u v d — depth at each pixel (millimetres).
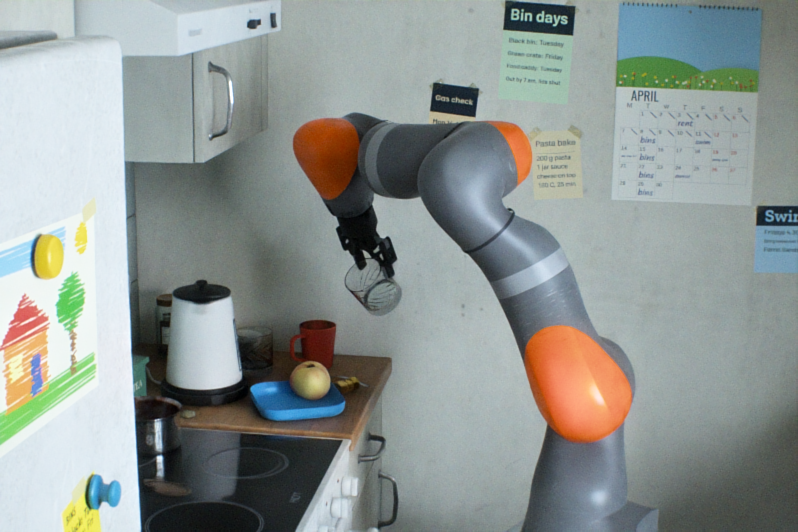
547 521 2251
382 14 2796
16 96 903
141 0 1744
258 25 2168
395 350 2967
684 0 2699
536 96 2790
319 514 2223
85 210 1044
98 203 1074
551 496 2243
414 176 2295
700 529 2964
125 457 1165
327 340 2850
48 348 982
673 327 2864
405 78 2822
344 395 2709
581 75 2766
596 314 2882
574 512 2225
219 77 2484
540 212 2847
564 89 2778
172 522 2099
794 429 2878
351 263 2935
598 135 2791
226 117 2548
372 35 2810
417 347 2958
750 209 2780
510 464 2992
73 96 1008
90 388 1073
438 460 3014
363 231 2587
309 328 2906
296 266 2955
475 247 2173
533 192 2839
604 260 2852
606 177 2810
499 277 2191
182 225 2971
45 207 965
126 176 2901
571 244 2854
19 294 925
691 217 2803
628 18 2720
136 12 1749
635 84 2750
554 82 2777
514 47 2772
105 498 1070
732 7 2688
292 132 2885
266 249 2955
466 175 2134
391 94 2834
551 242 2197
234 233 2957
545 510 2253
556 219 2846
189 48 1799
